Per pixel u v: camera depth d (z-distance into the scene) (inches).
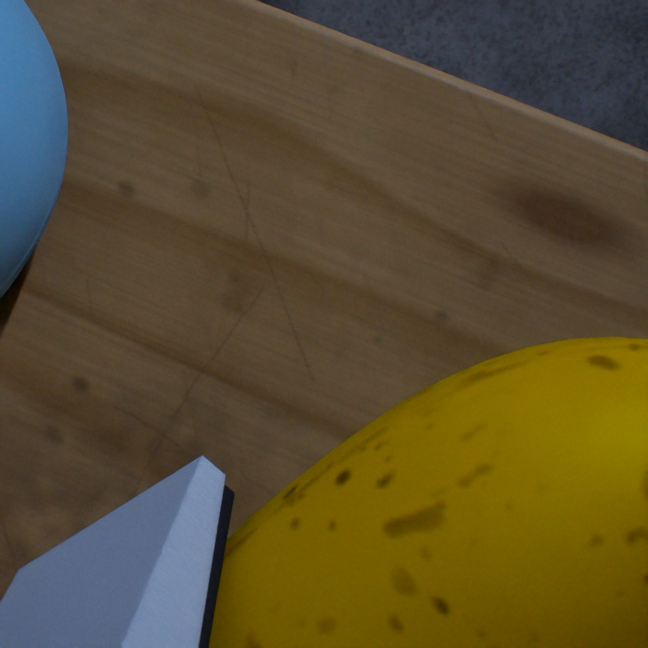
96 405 18.42
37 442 18.56
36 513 18.55
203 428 18.15
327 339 17.88
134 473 18.31
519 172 17.47
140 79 18.39
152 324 18.30
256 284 18.06
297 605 5.30
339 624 5.21
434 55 52.35
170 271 18.27
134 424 18.32
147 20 18.38
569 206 17.35
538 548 5.04
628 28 51.05
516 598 5.04
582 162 17.32
